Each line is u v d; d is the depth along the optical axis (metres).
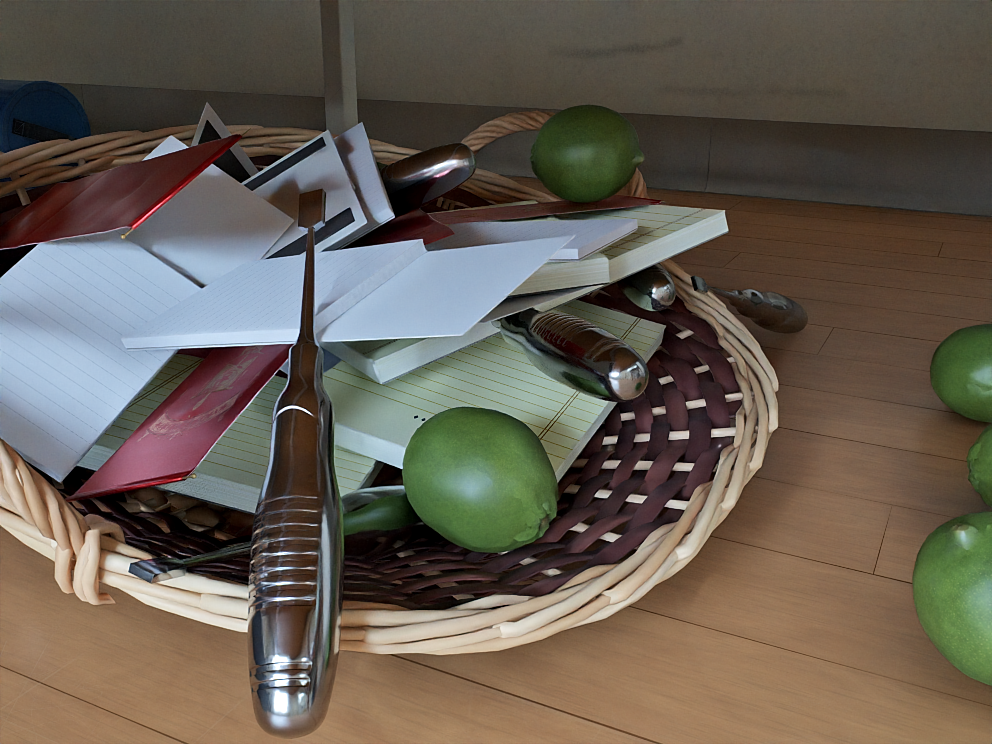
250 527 0.486
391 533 0.415
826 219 1.218
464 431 0.412
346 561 0.425
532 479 0.409
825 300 0.880
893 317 0.833
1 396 0.396
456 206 0.753
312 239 0.360
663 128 1.400
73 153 0.575
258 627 0.286
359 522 0.397
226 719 0.360
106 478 0.376
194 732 0.354
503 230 0.531
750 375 0.590
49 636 0.407
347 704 0.368
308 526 0.298
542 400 0.536
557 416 0.523
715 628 0.414
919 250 1.064
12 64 1.951
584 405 0.537
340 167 0.546
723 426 0.554
